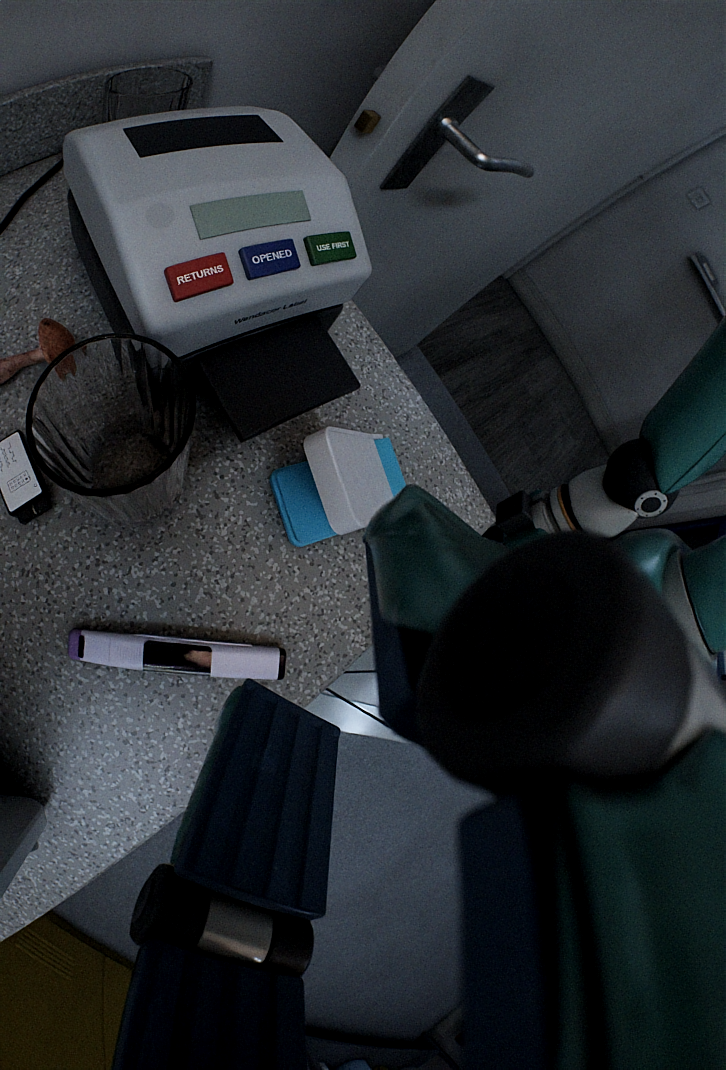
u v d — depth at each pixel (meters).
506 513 0.364
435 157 0.266
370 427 0.282
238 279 0.146
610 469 0.294
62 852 0.150
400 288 0.646
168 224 0.117
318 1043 0.717
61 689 0.172
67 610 0.181
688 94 0.177
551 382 1.913
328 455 0.178
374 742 1.222
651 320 1.453
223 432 0.233
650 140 0.333
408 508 0.053
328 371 0.208
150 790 0.186
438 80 0.154
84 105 0.138
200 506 0.223
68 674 0.176
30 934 0.461
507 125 0.239
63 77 0.100
